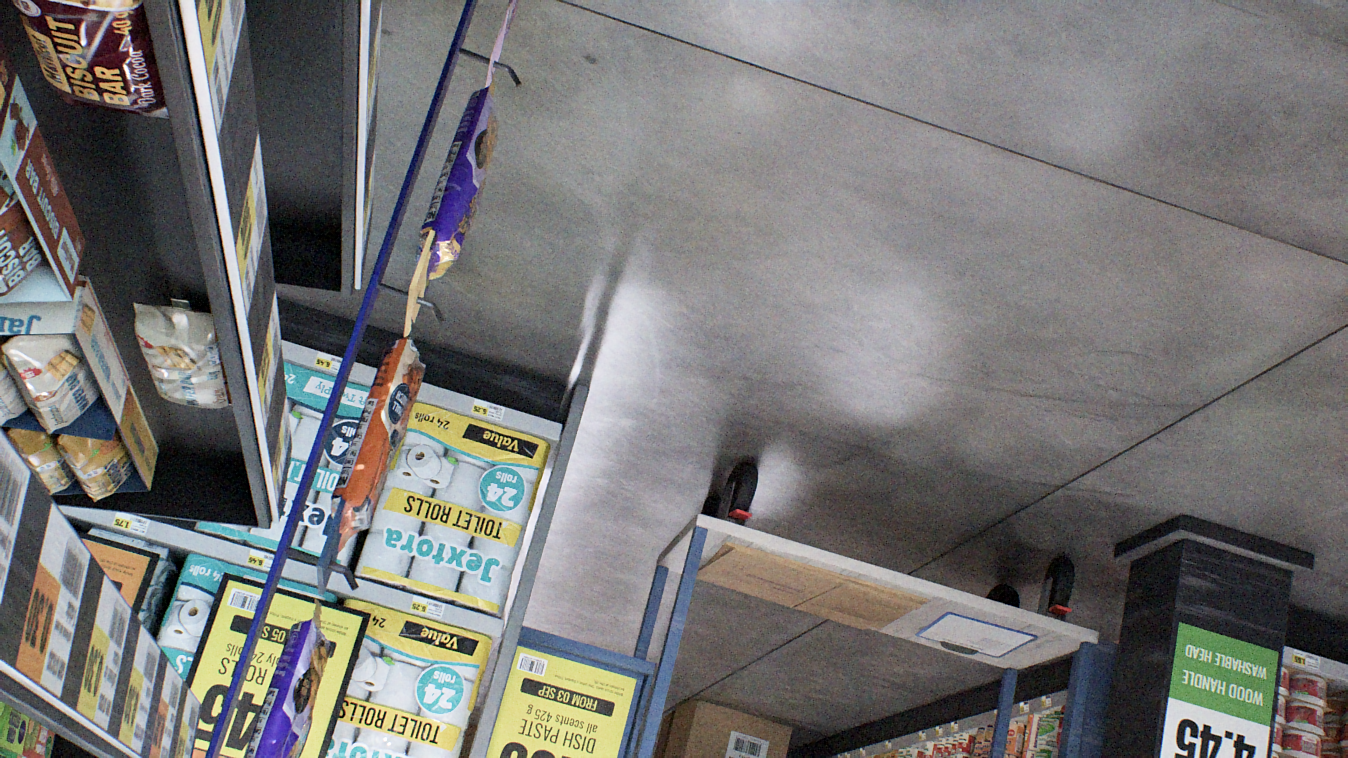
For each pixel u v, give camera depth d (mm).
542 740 3539
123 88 455
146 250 617
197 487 911
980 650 4106
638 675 3620
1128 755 3383
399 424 958
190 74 419
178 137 443
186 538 3324
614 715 3588
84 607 489
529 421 3522
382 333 3548
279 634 3261
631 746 3537
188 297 662
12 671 408
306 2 718
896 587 3753
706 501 4094
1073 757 3693
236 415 699
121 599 556
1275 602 3429
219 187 482
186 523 3772
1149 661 3419
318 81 787
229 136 476
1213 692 3337
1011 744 5081
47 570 428
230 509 911
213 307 571
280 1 719
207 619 3235
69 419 736
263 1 720
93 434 762
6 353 645
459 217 997
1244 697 3348
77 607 478
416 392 978
